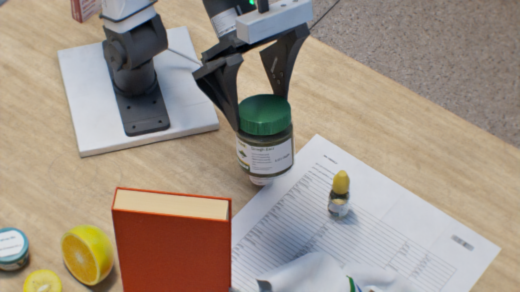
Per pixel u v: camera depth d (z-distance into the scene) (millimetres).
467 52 2958
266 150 1308
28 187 1588
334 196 1559
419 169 1619
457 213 1570
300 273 1455
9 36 1778
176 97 1679
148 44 1570
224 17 1267
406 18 3035
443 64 2928
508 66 2929
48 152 1629
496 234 1548
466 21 3033
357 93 1711
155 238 1354
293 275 1446
